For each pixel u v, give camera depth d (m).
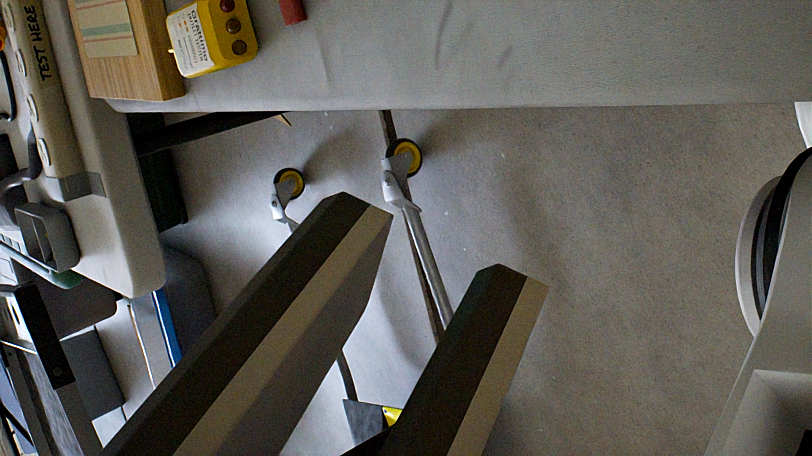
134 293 0.854
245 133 2.288
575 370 1.582
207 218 2.615
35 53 0.840
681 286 1.359
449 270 1.782
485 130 1.599
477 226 1.682
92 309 3.360
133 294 0.856
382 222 0.111
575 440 1.631
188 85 0.627
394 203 1.713
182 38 0.541
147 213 0.853
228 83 0.579
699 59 0.313
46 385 1.444
